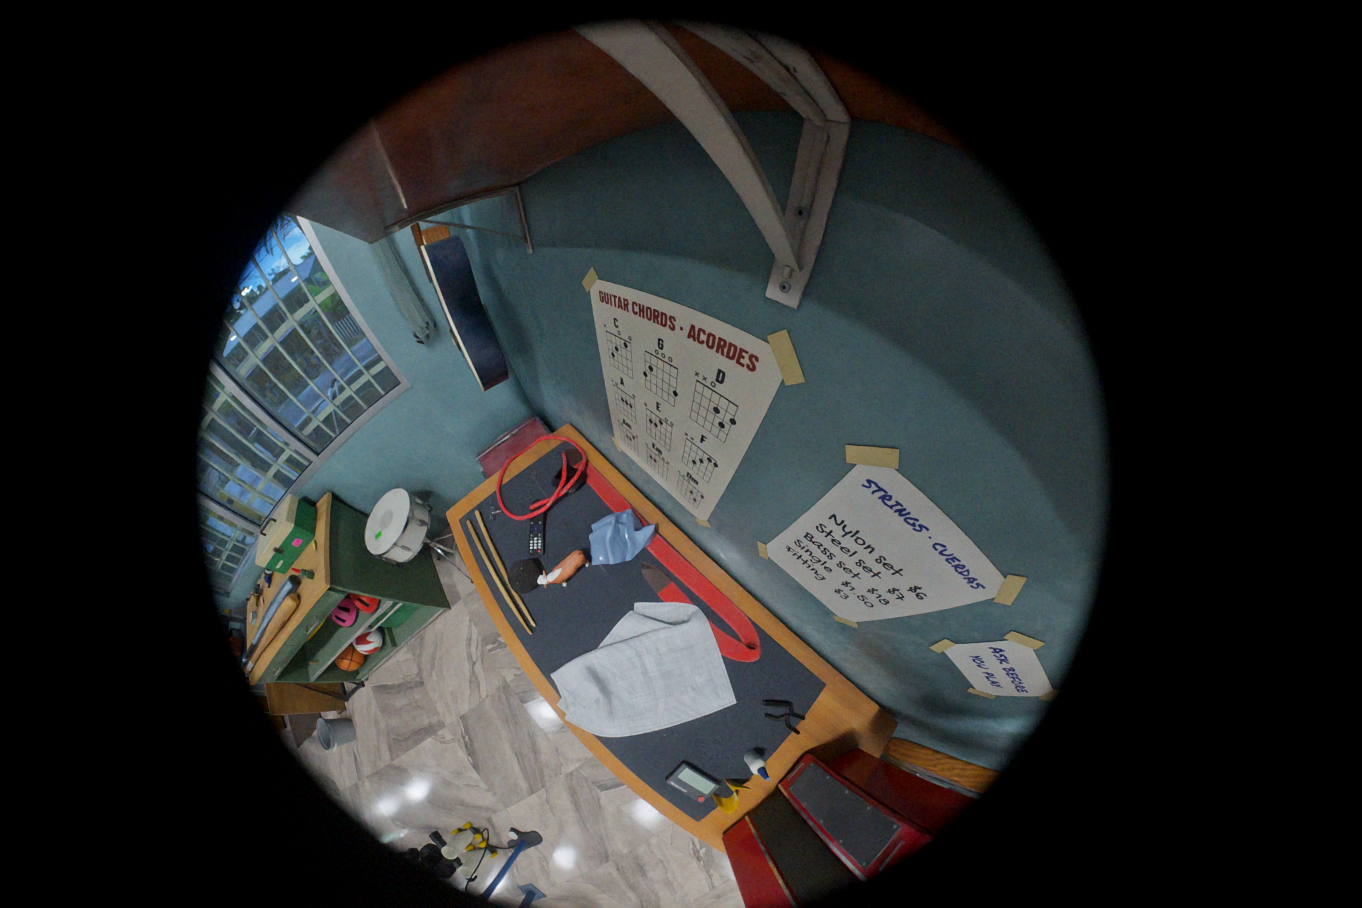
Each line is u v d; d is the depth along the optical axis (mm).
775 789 267
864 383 134
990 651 93
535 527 606
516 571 495
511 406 1314
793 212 90
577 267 276
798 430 206
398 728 624
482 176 124
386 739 546
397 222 137
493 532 616
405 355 699
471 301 456
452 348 853
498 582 530
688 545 612
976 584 106
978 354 62
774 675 428
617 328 310
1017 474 62
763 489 297
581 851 398
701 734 364
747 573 496
